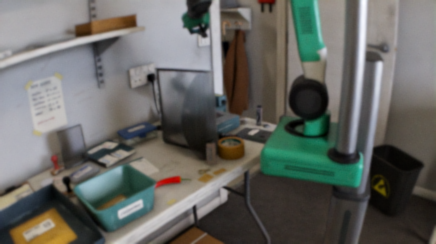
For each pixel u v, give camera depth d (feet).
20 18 2.862
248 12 8.115
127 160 3.877
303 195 7.444
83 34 3.241
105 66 4.086
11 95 3.135
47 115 3.626
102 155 3.877
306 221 6.601
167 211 2.964
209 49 5.554
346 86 2.260
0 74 2.925
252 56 8.818
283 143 2.850
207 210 6.937
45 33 3.210
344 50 2.164
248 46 8.749
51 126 3.723
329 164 2.597
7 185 3.412
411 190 6.259
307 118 2.895
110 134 4.530
